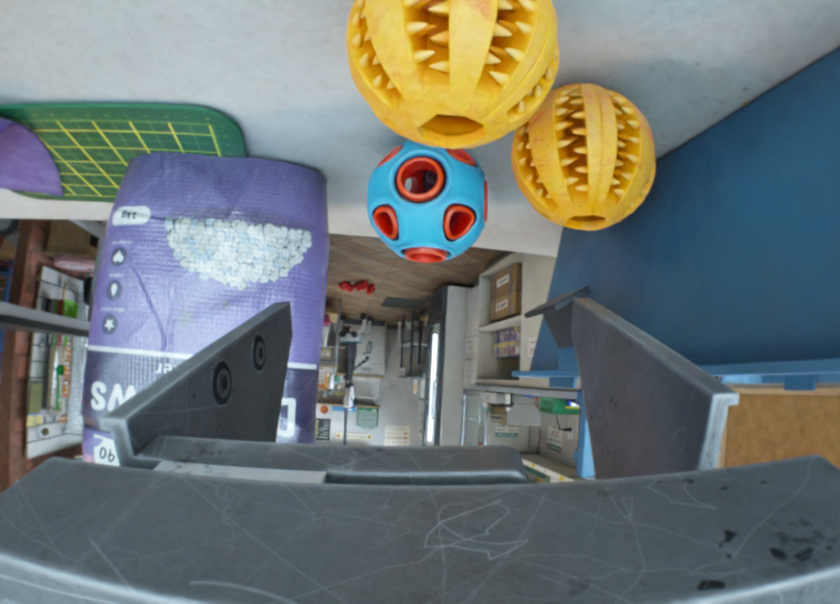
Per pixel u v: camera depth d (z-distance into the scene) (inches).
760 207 6.75
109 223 10.96
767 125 6.69
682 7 5.50
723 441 60.07
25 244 91.57
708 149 8.35
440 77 4.77
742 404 57.56
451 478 2.14
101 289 10.66
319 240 12.20
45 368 100.35
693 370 2.67
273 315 4.67
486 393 119.17
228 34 7.03
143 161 11.25
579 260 13.45
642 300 9.92
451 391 158.74
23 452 91.78
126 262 10.57
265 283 11.44
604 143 6.95
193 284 10.81
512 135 10.26
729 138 7.72
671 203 9.44
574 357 11.25
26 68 7.20
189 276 10.81
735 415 58.68
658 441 2.94
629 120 7.29
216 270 10.99
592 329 4.41
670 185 9.56
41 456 99.80
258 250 11.30
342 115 9.86
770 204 6.52
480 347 132.09
